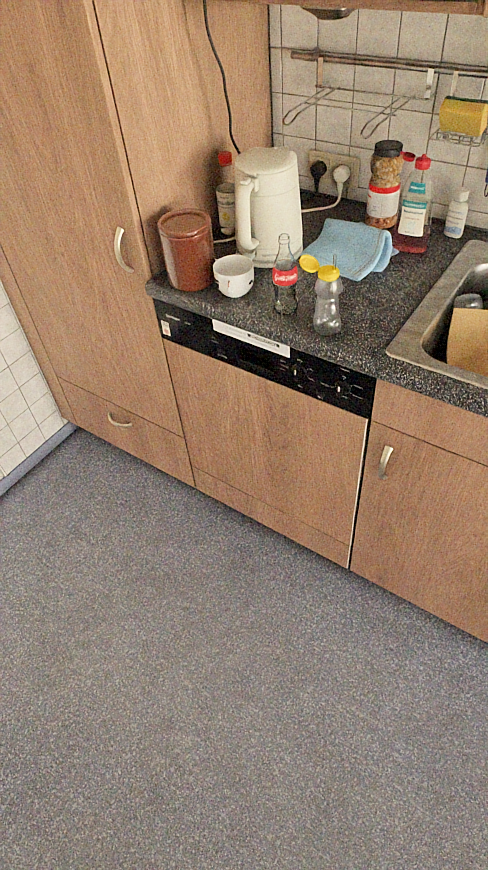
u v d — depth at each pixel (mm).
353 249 1335
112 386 1821
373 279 1272
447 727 1490
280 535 1930
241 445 1596
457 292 1238
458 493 1206
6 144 1316
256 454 1581
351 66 1310
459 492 1202
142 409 1805
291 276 1134
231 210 1404
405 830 1346
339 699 1558
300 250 1357
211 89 1275
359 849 1328
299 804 1398
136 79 1091
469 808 1365
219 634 1710
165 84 1157
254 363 1325
